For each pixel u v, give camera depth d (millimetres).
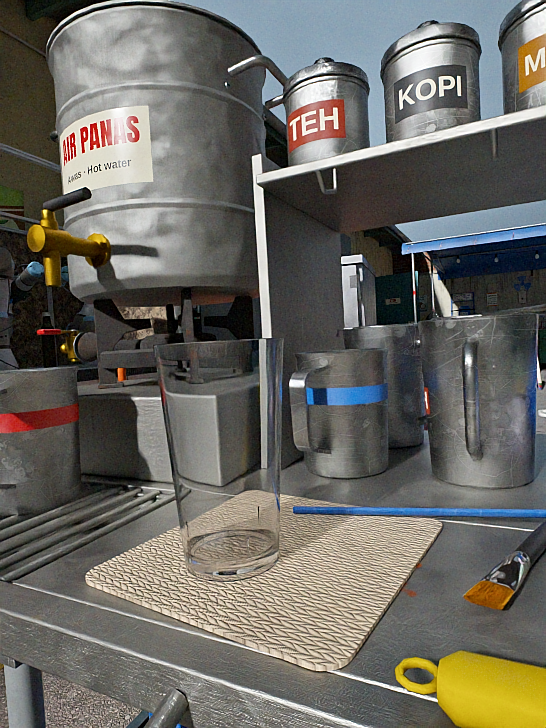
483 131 418
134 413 544
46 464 460
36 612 278
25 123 2785
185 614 261
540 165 510
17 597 296
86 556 351
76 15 568
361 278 2930
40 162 1671
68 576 321
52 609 280
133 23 560
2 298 1688
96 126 575
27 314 2633
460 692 174
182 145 574
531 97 418
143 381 797
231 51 611
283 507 423
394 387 624
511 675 176
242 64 585
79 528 416
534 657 216
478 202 641
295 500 440
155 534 386
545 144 453
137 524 410
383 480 497
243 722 208
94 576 312
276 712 200
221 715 213
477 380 401
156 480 537
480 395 441
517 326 433
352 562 311
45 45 2924
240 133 621
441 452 475
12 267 1703
